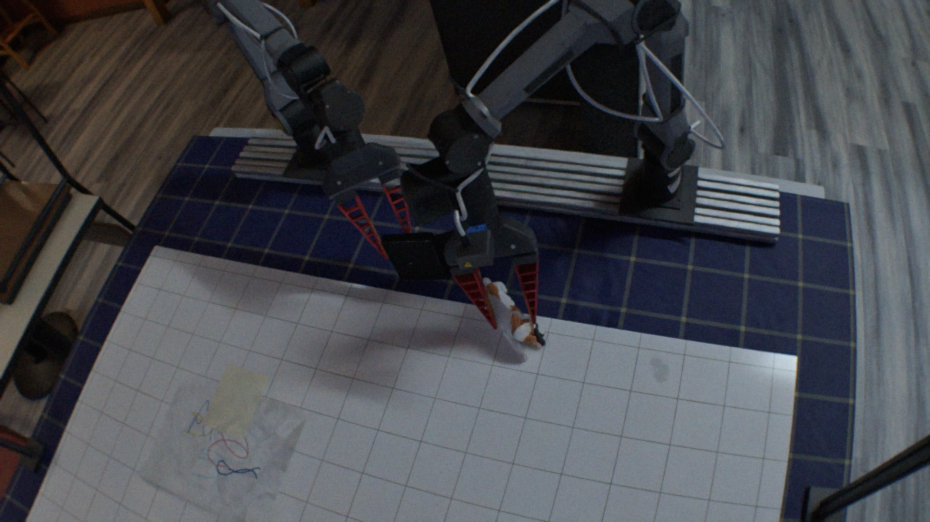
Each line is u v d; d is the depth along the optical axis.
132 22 3.583
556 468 0.813
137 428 0.969
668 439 0.802
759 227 0.922
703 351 0.861
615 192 1.016
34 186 1.413
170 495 0.887
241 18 0.859
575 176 1.049
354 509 0.831
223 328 1.052
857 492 0.566
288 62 0.828
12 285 1.215
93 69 3.343
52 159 1.306
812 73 2.126
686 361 0.859
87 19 3.871
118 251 2.316
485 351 0.933
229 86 2.782
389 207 1.132
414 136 2.305
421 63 2.553
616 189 1.018
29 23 3.823
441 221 1.090
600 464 0.804
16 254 1.238
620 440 0.816
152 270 1.170
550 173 1.063
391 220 1.114
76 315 2.173
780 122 2.017
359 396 0.931
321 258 1.097
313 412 0.930
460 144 0.682
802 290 0.878
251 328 1.040
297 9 3.062
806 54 2.191
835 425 0.752
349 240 1.107
